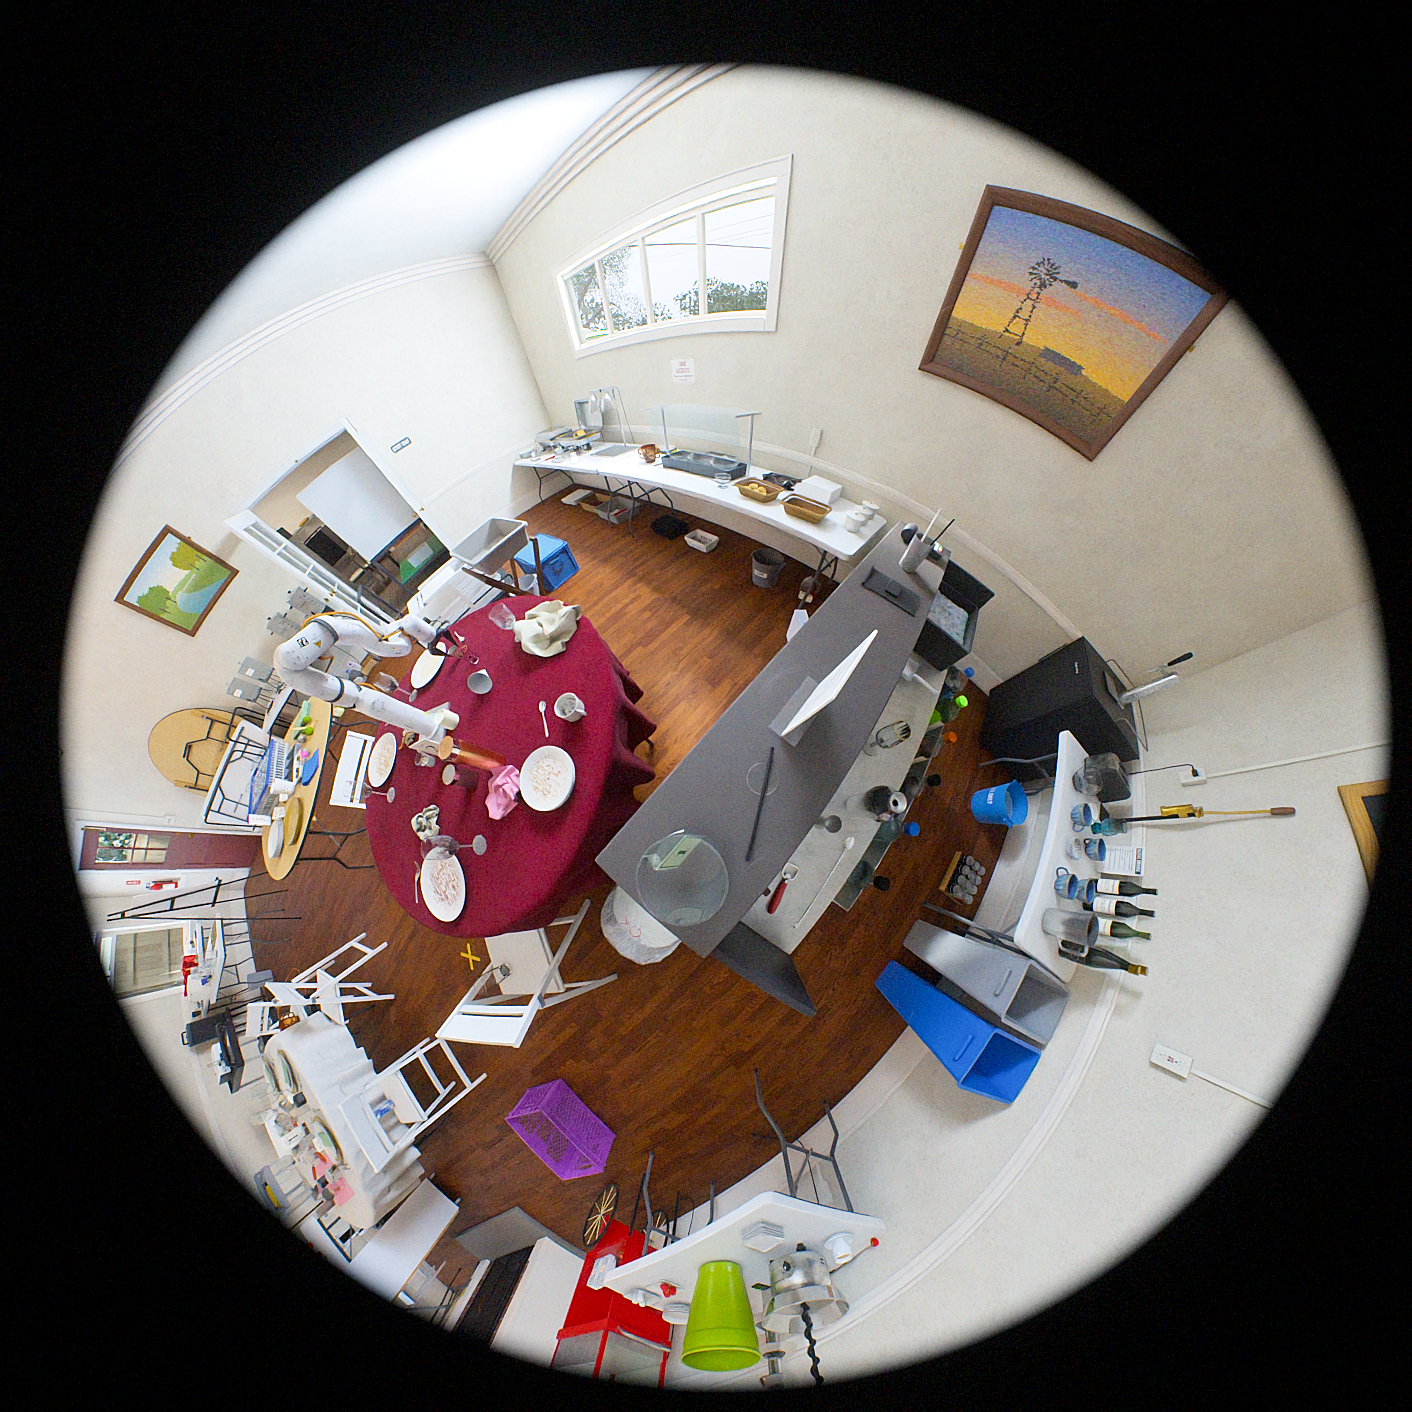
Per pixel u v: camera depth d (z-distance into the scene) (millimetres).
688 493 1375
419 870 568
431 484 1509
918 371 535
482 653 878
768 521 1245
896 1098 573
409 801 652
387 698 528
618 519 2308
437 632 700
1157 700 537
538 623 864
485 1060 715
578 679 827
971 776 1469
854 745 439
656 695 1644
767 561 1935
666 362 1035
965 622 763
